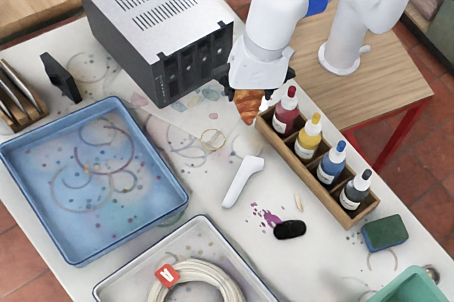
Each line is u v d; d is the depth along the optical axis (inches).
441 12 88.69
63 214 40.10
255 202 44.37
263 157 46.29
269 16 28.67
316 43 58.02
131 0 41.64
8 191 39.95
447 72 98.66
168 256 40.74
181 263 39.20
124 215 41.18
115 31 40.78
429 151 90.43
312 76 56.11
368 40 60.01
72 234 39.68
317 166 46.96
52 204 40.20
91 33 47.09
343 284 43.41
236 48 32.99
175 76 43.20
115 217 40.95
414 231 46.97
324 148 46.83
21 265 67.76
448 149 91.55
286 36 30.69
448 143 92.07
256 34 30.48
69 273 38.68
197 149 45.08
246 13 92.80
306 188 46.09
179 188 41.98
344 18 50.22
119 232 40.57
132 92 45.68
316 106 49.79
